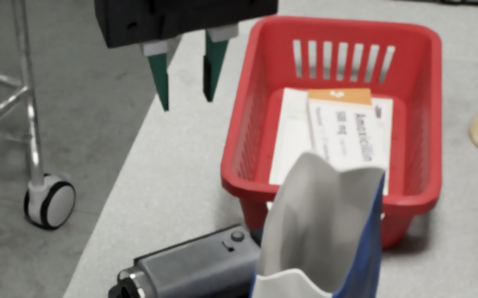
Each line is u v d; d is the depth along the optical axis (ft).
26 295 7.408
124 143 8.514
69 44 9.575
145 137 3.659
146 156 3.586
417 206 2.970
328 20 3.635
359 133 3.431
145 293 2.789
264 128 3.624
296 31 3.668
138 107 8.836
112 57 9.379
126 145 8.495
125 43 2.251
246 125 3.352
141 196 3.445
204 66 2.428
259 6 2.253
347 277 2.239
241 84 3.415
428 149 3.137
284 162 3.489
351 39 3.635
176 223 3.342
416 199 2.973
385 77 3.672
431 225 3.249
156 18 2.221
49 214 7.687
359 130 3.441
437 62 3.418
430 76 3.379
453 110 3.634
